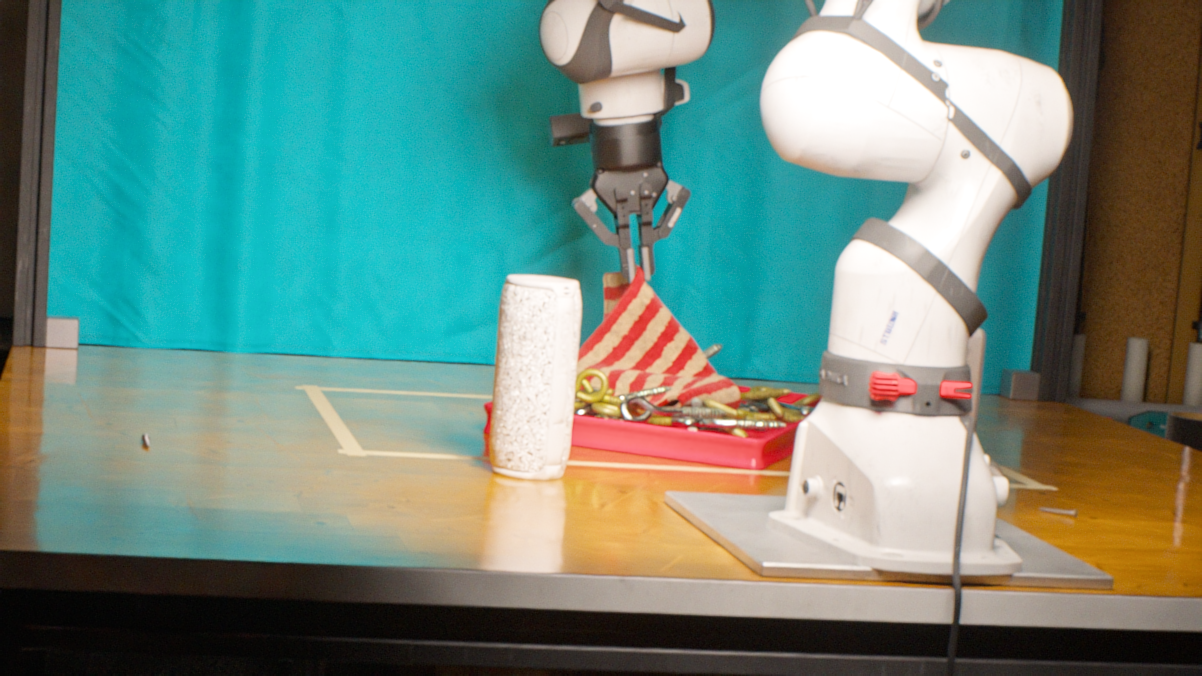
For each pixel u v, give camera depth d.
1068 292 2.721
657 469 2.020
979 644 1.588
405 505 1.769
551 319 1.891
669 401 2.198
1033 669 1.594
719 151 2.717
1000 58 1.627
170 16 2.639
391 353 2.742
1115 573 1.655
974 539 1.587
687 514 1.772
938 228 1.628
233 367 2.572
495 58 2.687
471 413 2.309
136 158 2.674
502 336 1.916
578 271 2.752
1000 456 2.240
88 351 2.646
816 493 1.676
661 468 2.026
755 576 1.571
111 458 1.909
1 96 3.681
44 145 2.611
